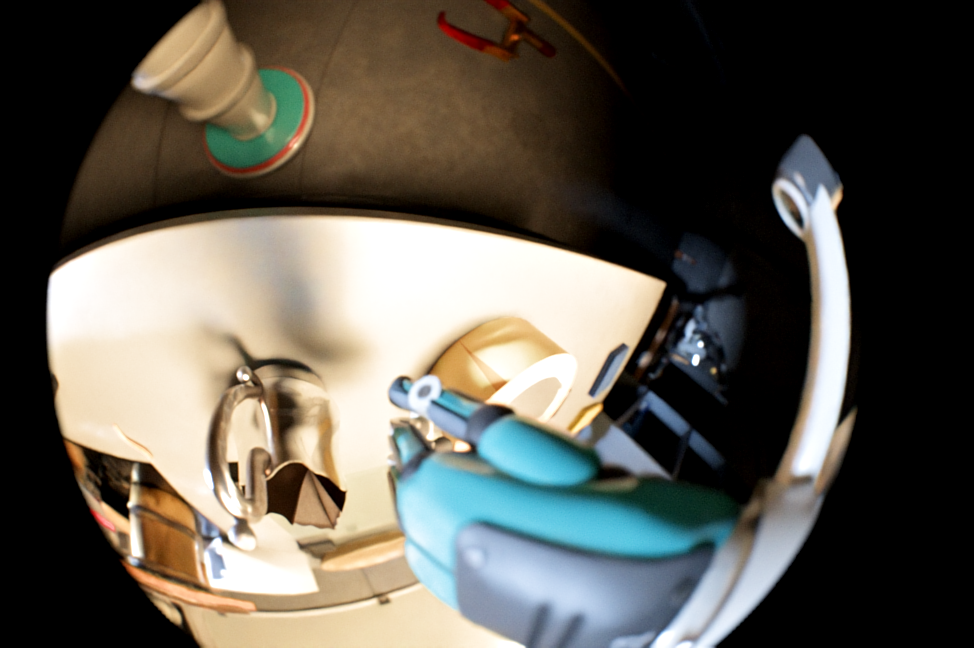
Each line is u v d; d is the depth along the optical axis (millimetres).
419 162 871
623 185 1588
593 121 1118
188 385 84
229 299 85
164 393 74
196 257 66
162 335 65
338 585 340
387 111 692
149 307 56
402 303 138
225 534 151
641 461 518
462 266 145
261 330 101
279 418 88
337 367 136
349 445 176
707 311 2985
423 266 132
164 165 307
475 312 170
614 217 1730
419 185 927
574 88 929
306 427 94
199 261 68
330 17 323
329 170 722
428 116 772
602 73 911
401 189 901
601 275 239
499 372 148
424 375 177
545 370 159
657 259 2823
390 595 352
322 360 129
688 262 3221
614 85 999
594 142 1217
